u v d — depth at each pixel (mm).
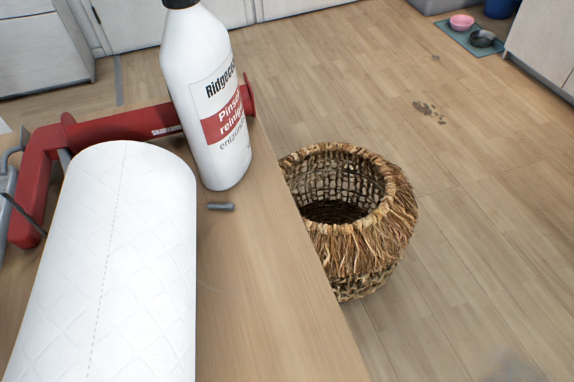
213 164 408
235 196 439
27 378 217
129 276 257
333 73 2107
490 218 1436
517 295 1243
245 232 406
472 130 1741
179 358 252
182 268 293
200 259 389
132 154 325
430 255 1356
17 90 2104
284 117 1900
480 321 1199
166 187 322
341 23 2445
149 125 470
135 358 228
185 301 281
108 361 221
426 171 1605
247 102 487
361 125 1819
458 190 1530
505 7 2262
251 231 406
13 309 370
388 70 2084
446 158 1644
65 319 234
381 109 1882
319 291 357
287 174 1258
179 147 499
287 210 421
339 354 321
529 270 1294
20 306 371
